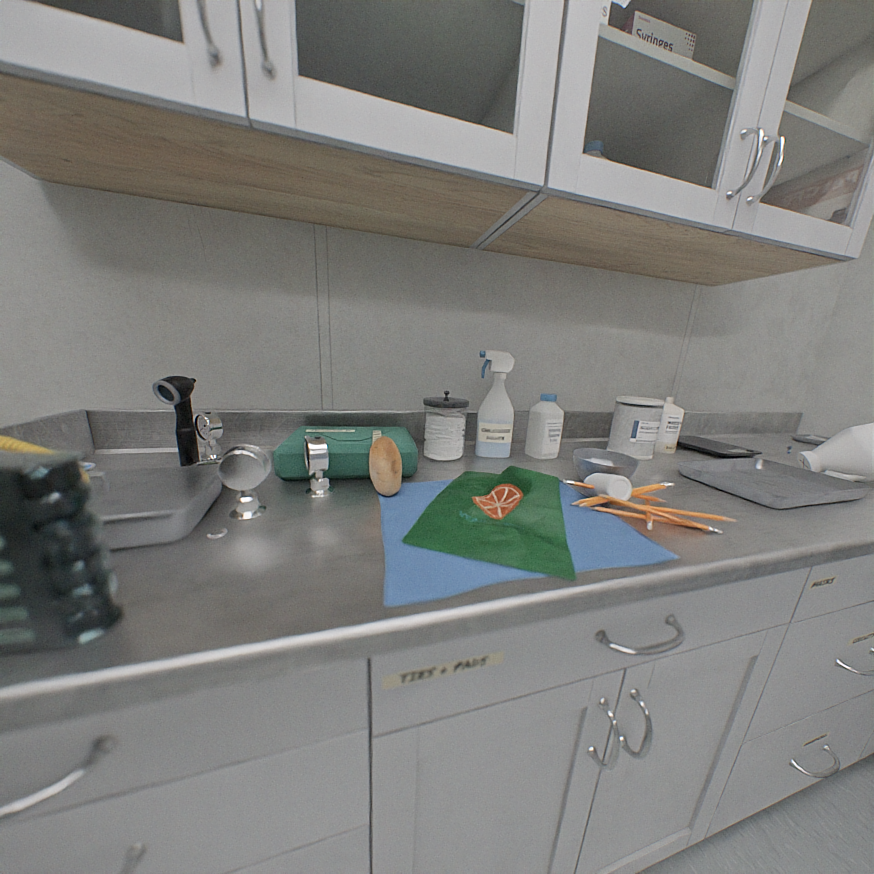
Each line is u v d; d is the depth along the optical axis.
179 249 0.668
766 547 0.457
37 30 0.341
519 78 0.479
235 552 0.384
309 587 0.333
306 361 0.788
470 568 0.377
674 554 0.427
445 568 0.374
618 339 1.020
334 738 0.350
